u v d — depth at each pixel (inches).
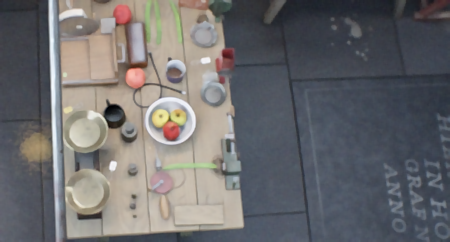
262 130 168.82
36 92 171.57
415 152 167.22
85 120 131.88
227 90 139.33
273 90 171.70
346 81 172.38
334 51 174.68
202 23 142.46
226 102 138.63
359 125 169.16
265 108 170.39
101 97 138.92
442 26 176.89
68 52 140.15
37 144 167.89
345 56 174.31
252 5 178.19
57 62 24.62
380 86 172.03
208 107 138.33
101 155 135.63
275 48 174.84
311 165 166.35
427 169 166.00
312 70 173.19
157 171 134.74
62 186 23.47
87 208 127.08
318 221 162.56
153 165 135.07
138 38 139.56
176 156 135.56
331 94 171.40
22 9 178.03
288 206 163.60
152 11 144.17
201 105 138.45
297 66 173.48
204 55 141.43
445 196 164.08
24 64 173.64
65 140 129.98
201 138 136.56
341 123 169.30
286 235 161.71
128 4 144.62
